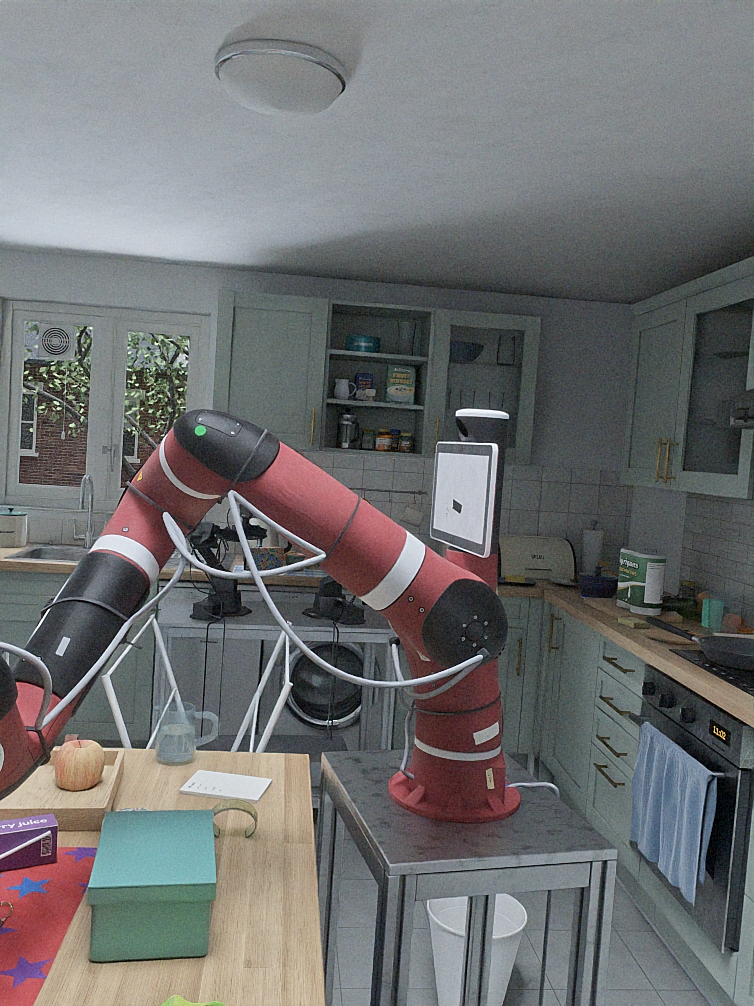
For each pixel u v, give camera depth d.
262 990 0.910
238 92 1.883
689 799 2.238
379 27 1.687
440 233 3.247
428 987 2.410
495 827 1.269
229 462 1.022
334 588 3.479
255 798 1.380
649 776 2.505
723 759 2.226
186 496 1.066
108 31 1.782
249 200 2.975
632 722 2.922
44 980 0.900
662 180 2.475
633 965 2.583
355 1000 2.331
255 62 1.791
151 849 1.016
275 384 3.976
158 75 1.985
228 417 1.053
